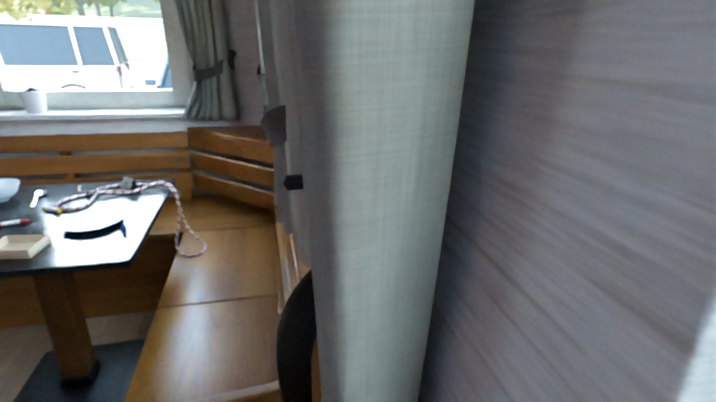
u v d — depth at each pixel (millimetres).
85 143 2297
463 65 192
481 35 256
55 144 2268
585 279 185
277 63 796
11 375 1836
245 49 2348
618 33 161
